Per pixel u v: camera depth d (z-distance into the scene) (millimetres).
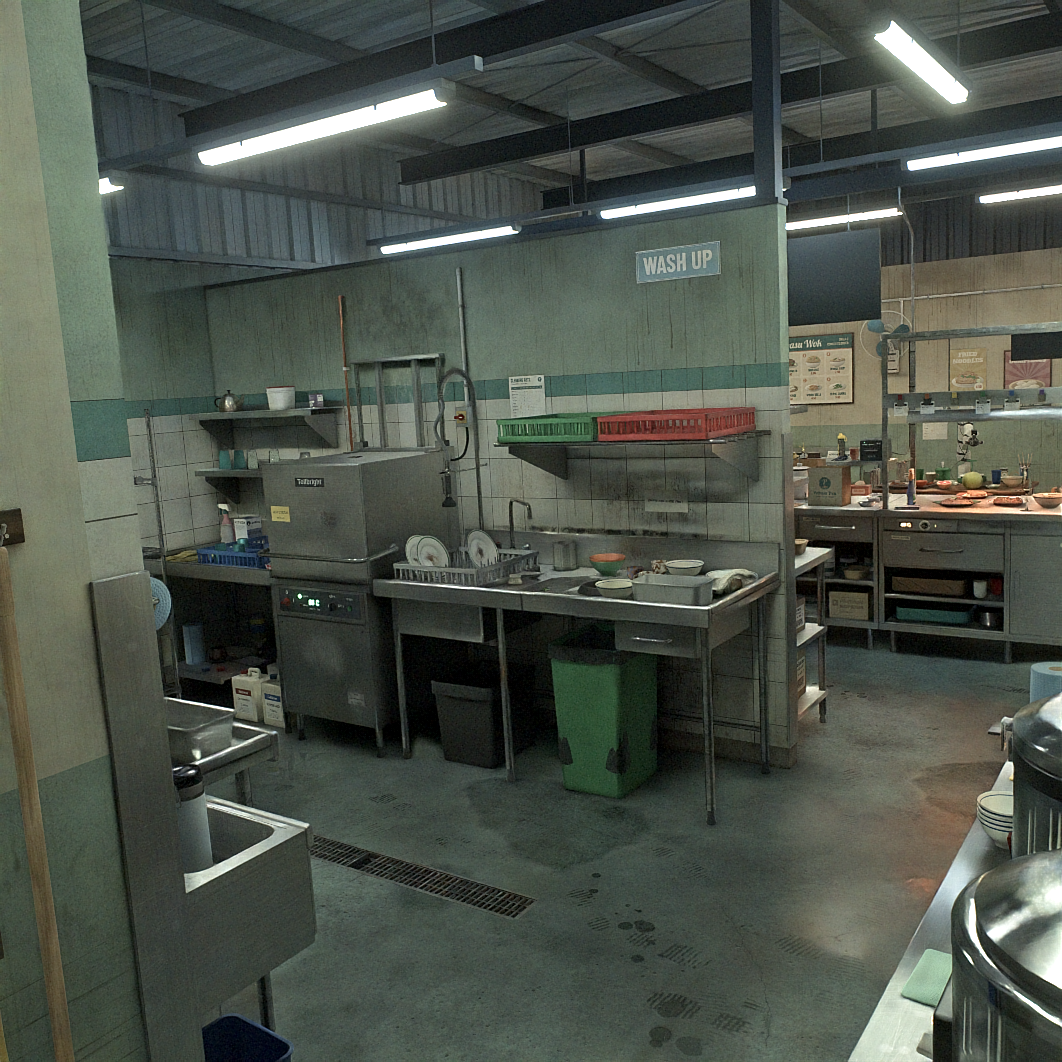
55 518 1640
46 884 1560
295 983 3113
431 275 5238
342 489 4784
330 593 4921
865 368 9280
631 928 3311
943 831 3859
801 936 3208
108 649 1718
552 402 4940
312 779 4743
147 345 5925
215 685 6383
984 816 2041
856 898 3415
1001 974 1141
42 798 1639
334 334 5686
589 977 3055
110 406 1714
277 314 5917
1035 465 8609
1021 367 8543
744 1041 2725
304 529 4973
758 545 4427
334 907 3557
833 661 6125
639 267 4563
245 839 2278
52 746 1650
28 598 1608
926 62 3556
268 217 6694
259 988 2756
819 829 3935
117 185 4088
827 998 2888
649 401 4643
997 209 8531
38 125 1594
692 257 4413
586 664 4279
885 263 9102
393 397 5511
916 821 3955
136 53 5214
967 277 8682
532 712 4986
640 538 4754
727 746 4689
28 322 1592
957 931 1236
